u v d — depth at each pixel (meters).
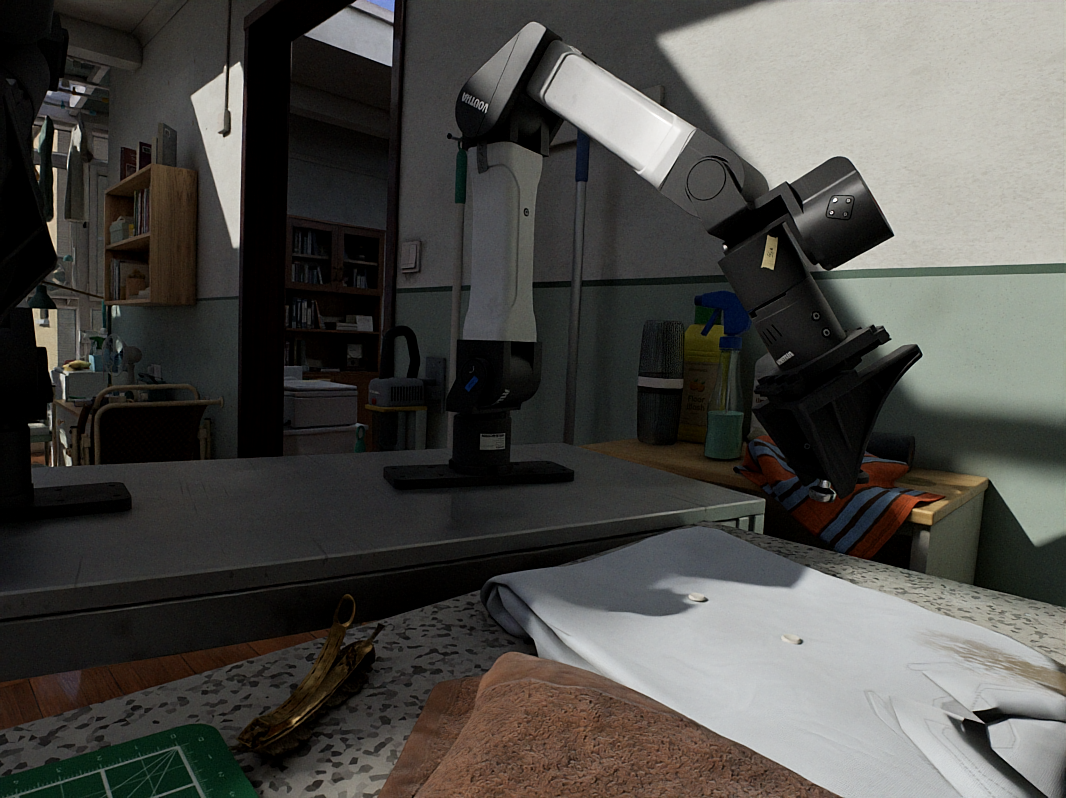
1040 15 0.844
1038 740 0.263
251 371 2.780
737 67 1.162
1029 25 0.854
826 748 0.242
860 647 0.336
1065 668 0.327
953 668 0.318
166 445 2.909
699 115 1.220
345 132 5.397
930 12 0.940
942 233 0.944
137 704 0.270
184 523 0.500
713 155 0.514
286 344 4.929
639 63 1.310
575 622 0.331
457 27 1.709
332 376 5.160
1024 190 0.869
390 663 0.319
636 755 0.202
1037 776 0.239
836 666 0.313
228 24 2.797
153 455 2.884
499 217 0.654
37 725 0.250
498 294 0.657
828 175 0.479
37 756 0.231
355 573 0.459
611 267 1.378
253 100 2.671
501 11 1.589
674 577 0.419
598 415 1.416
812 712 0.264
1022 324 0.878
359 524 0.523
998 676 0.310
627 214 1.345
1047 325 0.857
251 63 2.648
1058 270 0.846
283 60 2.740
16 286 0.333
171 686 0.286
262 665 0.310
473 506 0.595
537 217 1.525
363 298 5.598
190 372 3.257
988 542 0.914
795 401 0.485
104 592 0.379
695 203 0.518
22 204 0.325
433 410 1.811
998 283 0.896
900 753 0.243
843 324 1.050
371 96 4.665
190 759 0.233
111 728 0.252
